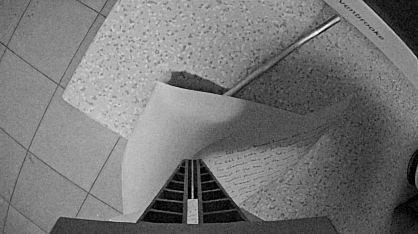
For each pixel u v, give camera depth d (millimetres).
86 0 1101
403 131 279
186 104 238
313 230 80
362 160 280
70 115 1155
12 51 1105
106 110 260
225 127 260
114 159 1187
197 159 175
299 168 277
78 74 255
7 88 1124
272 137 206
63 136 1164
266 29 259
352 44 264
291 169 276
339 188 282
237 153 205
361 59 267
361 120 274
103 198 1205
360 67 268
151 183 278
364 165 281
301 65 264
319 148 275
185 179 149
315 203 282
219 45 259
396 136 279
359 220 289
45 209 1199
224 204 129
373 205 288
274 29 259
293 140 216
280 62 263
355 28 263
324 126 224
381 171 283
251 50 261
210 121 253
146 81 259
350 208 286
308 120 208
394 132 279
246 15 256
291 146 220
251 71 263
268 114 266
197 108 244
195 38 257
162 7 252
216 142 185
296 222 84
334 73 267
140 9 251
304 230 80
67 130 1162
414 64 218
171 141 249
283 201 280
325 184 280
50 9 1095
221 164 205
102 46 253
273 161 224
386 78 271
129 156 258
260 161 219
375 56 267
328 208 284
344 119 273
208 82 262
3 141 1151
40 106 1143
